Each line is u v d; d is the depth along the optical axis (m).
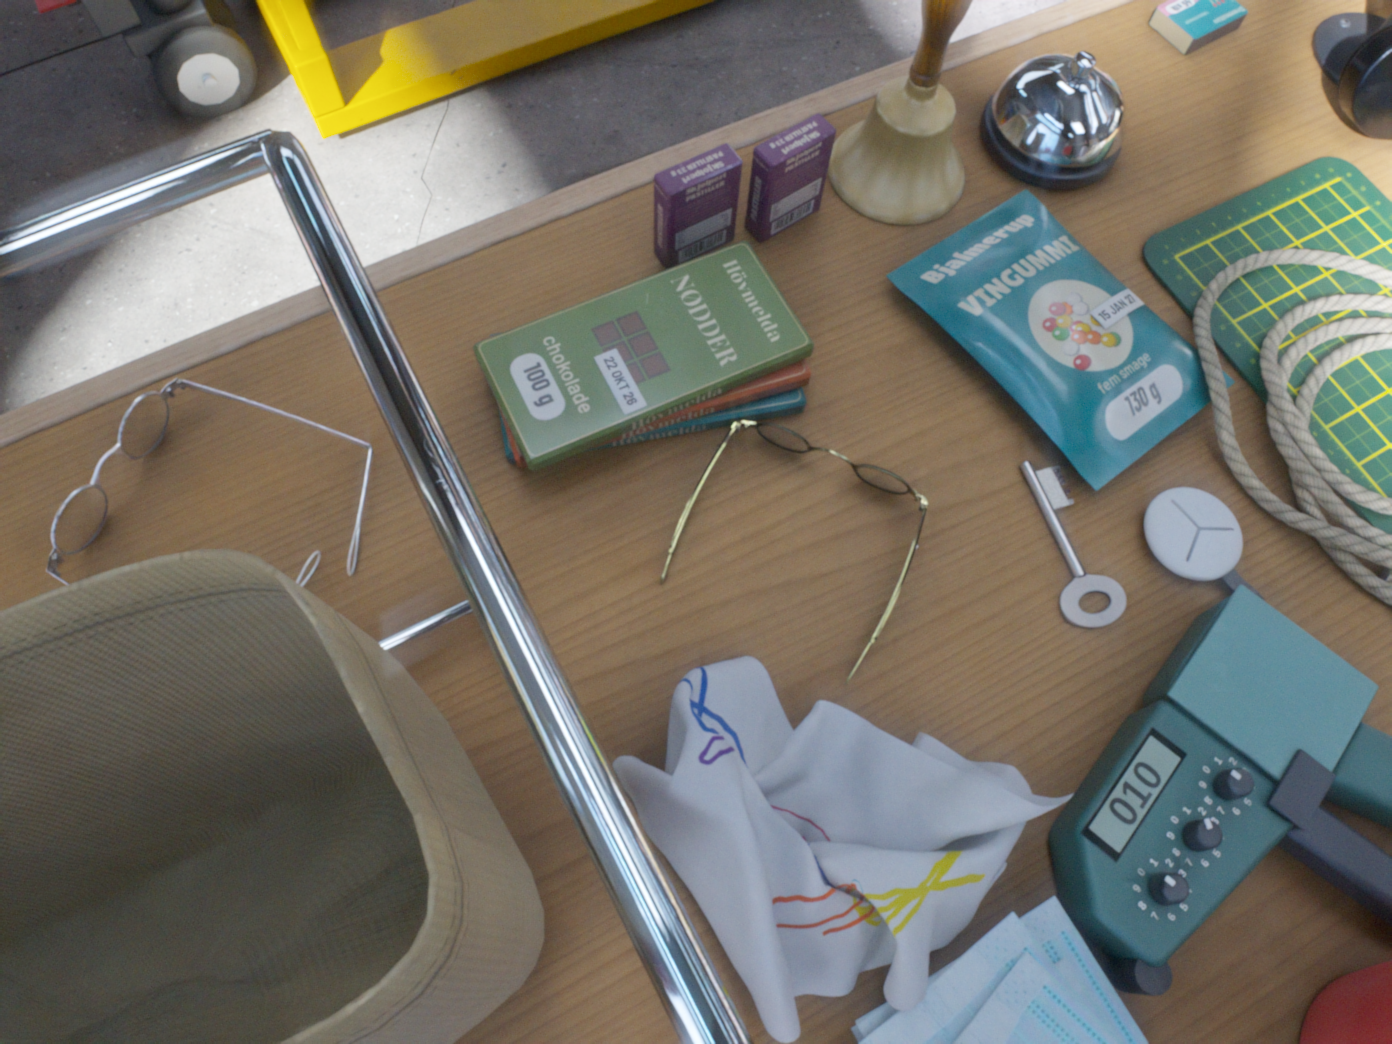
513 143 1.778
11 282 1.623
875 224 0.554
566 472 0.483
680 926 0.121
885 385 0.510
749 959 0.364
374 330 0.156
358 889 0.400
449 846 0.199
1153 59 0.619
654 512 0.476
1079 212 0.563
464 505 0.144
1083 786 0.418
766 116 0.586
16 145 1.749
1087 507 0.484
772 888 0.378
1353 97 0.571
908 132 0.515
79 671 0.238
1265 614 0.424
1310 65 0.623
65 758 0.283
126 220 0.181
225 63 1.694
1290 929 0.405
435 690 0.437
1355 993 0.360
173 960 0.386
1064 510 0.483
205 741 0.319
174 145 1.756
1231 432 0.488
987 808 0.369
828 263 0.541
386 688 0.223
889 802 0.395
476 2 1.810
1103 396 0.483
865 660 0.449
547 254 0.538
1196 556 0.463
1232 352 0.522
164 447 0.482
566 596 0.457
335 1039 0.178
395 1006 0.185
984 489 0.487
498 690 0.438
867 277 0.538
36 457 0.478
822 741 0.421
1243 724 0.404
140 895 0.395
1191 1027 0.389
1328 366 0.510
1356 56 0.568
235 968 0.386
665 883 0.124
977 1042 0.355
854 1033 0.384
